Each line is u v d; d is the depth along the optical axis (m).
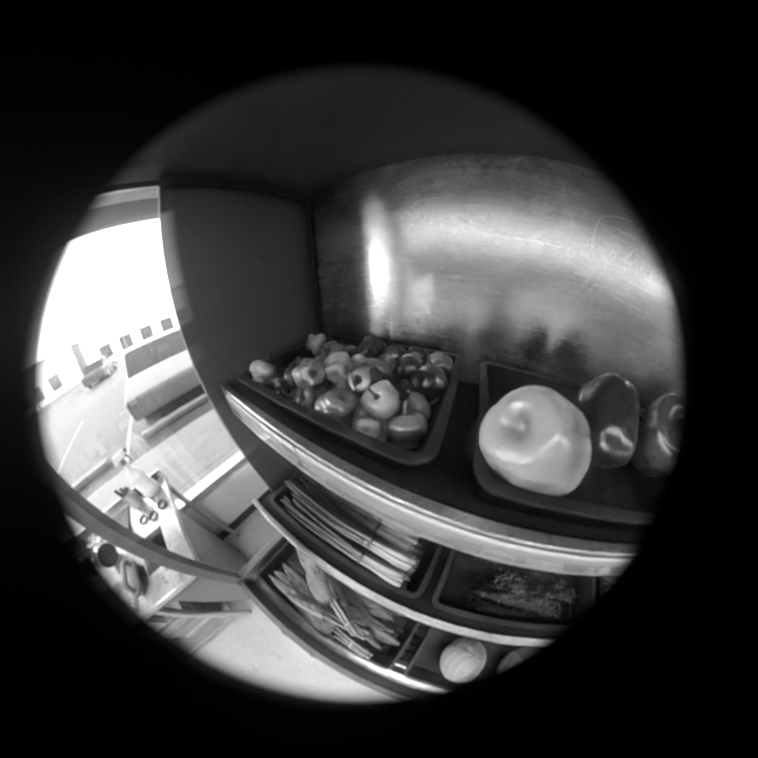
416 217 0.224
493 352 0.267
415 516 0.111
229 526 0.984
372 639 0.204
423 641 0.190
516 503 0.099
